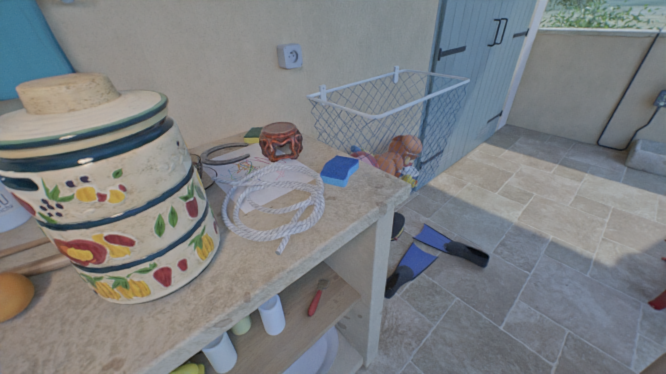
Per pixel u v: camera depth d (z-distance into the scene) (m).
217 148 0.804
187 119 0.793
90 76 0.302
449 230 1.726
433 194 2.053
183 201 0.361
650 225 1.699
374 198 0.581
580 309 1.260
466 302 1.309
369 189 0.610
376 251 0.706
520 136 2.862
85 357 0.330
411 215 1.859
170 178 0.338
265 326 0.746
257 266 0.438
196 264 0.401
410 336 1.184
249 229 0.497
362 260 0.769
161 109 0.320
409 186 0.619
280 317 0.742
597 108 2.527
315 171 0.685
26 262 0.463
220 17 0.748
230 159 0.738
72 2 0.556
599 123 2.557
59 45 0.553
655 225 1.697
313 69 1.025
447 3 1.398
